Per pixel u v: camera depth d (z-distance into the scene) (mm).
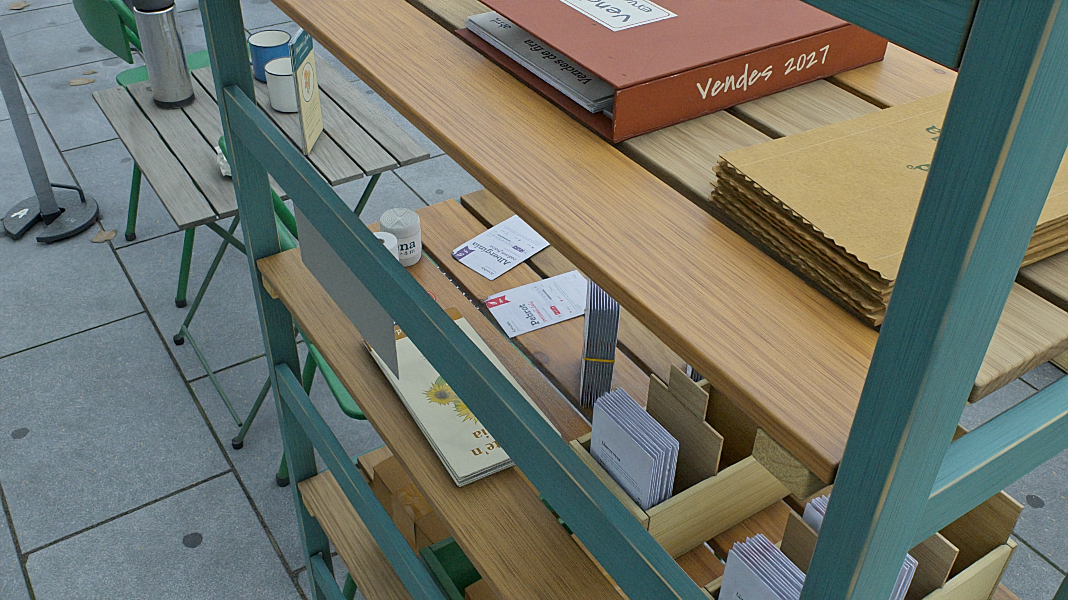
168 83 1882
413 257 1077
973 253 287
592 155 556
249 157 1017
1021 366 425
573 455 585
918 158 507
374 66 642
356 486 1033
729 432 838
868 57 657
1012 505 688
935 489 389
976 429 416
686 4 643
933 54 277
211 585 1765
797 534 675
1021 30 251
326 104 1946
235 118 956
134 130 1845
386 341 832
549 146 563
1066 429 438
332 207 793
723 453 856
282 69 1938
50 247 2576
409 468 848
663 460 714
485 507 815
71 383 2171
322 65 2088
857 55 649
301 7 718
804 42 612
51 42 3592
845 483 365
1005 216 286
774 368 416
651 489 721
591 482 568
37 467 1976
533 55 636
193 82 2010
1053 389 437
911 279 307
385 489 1154
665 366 959
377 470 1164
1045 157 280
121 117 1885
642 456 710
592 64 566
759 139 575
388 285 734
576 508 579
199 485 1948
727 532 800
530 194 521
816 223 456
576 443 776
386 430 882
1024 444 416
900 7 281
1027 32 249
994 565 701
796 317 444
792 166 497
